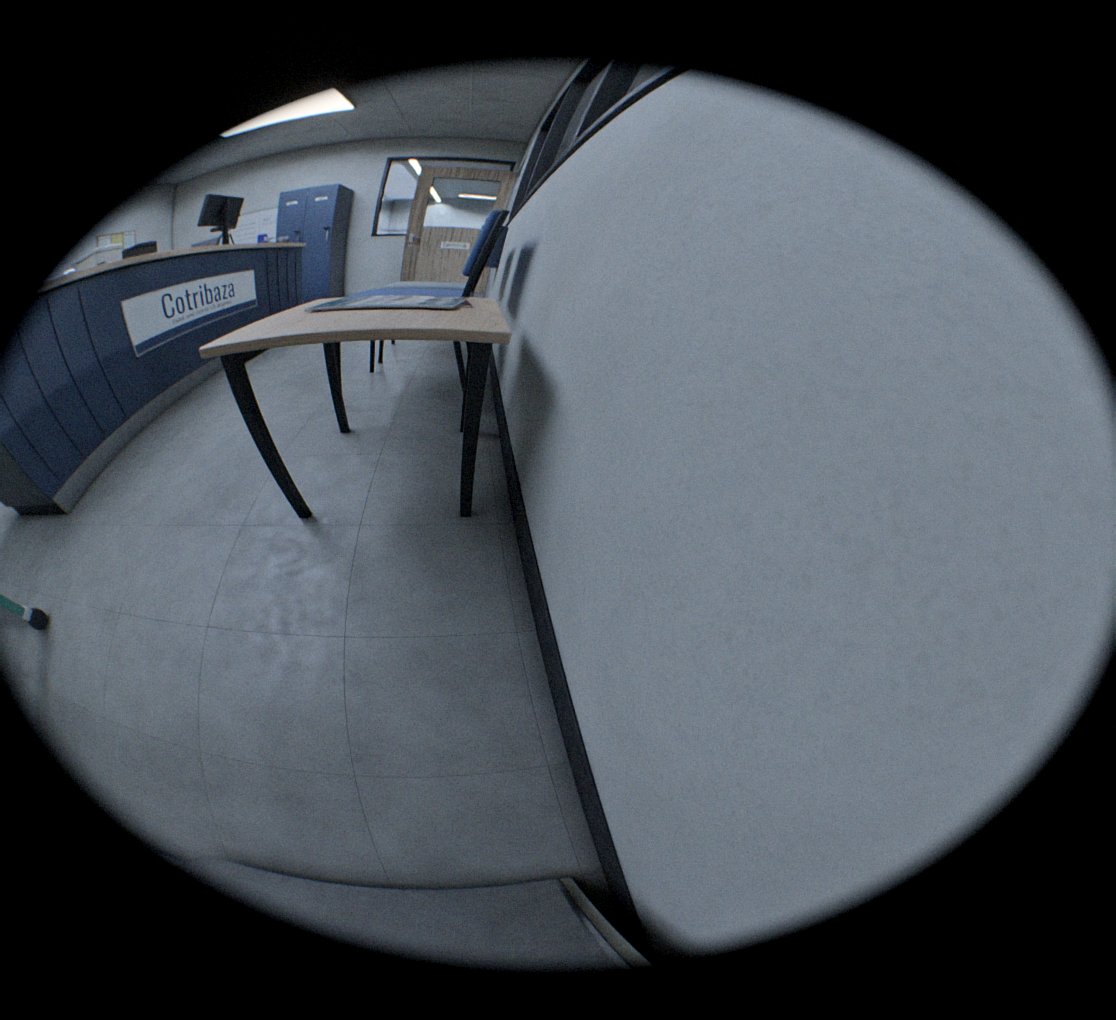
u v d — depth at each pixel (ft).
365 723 1.221
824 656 0.327
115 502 1.505
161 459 2.032
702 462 0.603
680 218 0.460
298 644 1.432
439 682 1.508
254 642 1.339
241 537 1.796
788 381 0.386
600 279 0.935
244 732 0.918
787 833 0.205
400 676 1.478
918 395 0.207
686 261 0.510
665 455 0.720
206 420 2.614
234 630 1.338
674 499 0.696
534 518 1.927
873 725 0.213
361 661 1.480
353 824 0.717
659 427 0.734
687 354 0.599
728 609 0.529
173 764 0.507
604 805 0.877
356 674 1.416
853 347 0.267
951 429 0.179
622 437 0.909
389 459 2.709
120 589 1.101
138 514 1.555
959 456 0.176
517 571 2.158
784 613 0.411
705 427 0.585
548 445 1.630
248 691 1.112
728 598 0.532
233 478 2.142
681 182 0.379
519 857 0.746
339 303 1.345
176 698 0.853
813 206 0.177
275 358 4.149
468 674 1.581
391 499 2.383
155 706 0.730
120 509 1.493
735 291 0.423
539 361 1.797
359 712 1.258
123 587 1.125
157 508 1.674
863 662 0.267
